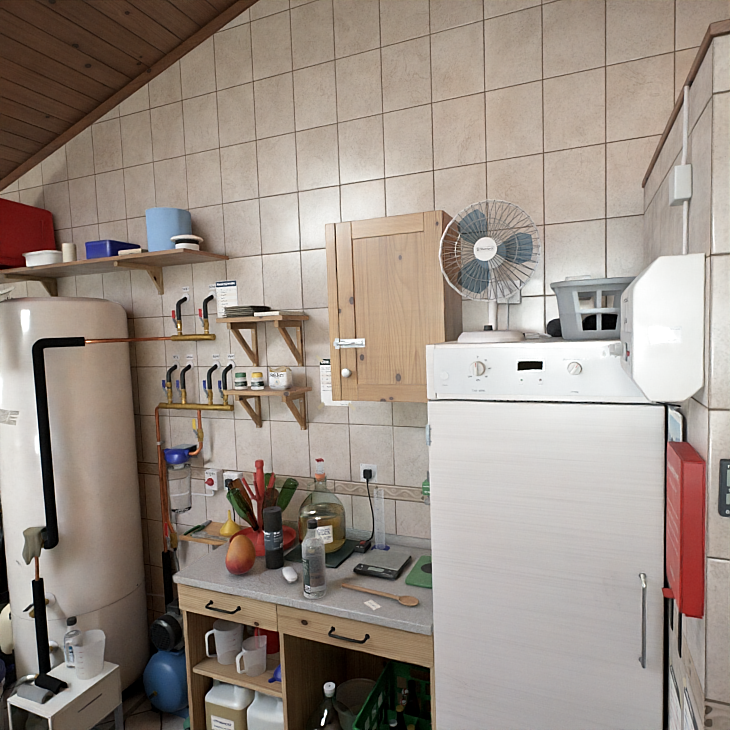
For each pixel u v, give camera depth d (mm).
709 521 871
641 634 1279
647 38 1697
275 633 2108
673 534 965
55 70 2335
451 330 1841
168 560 2656
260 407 2410
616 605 1296
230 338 2452
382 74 2058
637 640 1284
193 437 2590
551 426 1323
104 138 2663
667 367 903
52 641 2274
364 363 1891
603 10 1740
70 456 2257
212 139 2401
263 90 2275
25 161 2894
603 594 1306
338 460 2276
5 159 2826
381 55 2054
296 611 1787
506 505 1385
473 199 1958
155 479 2715
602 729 1334
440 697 1505
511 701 1423
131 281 2669
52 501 2169
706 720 899
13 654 2417
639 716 1296
